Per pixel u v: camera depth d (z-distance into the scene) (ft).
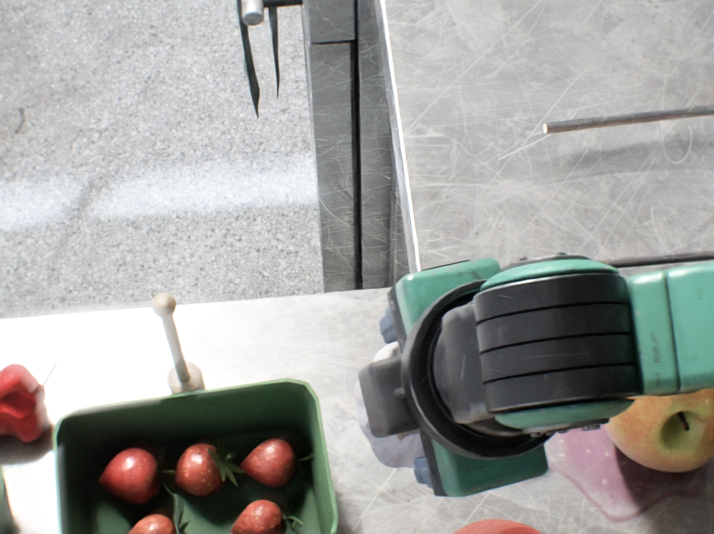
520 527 1.857
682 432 1.963
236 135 6.198
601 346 0.998
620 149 2.484
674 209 2.406
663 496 2.090
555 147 2.487
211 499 2.092
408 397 1.261
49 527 2.070
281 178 6.056
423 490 2.106
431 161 2.470
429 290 1.340
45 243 5.871
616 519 2.070
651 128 2.512
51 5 6.704
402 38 2.643
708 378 1.004
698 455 1.955
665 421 1.932
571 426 1.012
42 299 5.707
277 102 6.307
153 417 2.059
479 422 1.188
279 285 5.738
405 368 1.256
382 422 1.328
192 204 5.980
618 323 1.015
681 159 2.471
